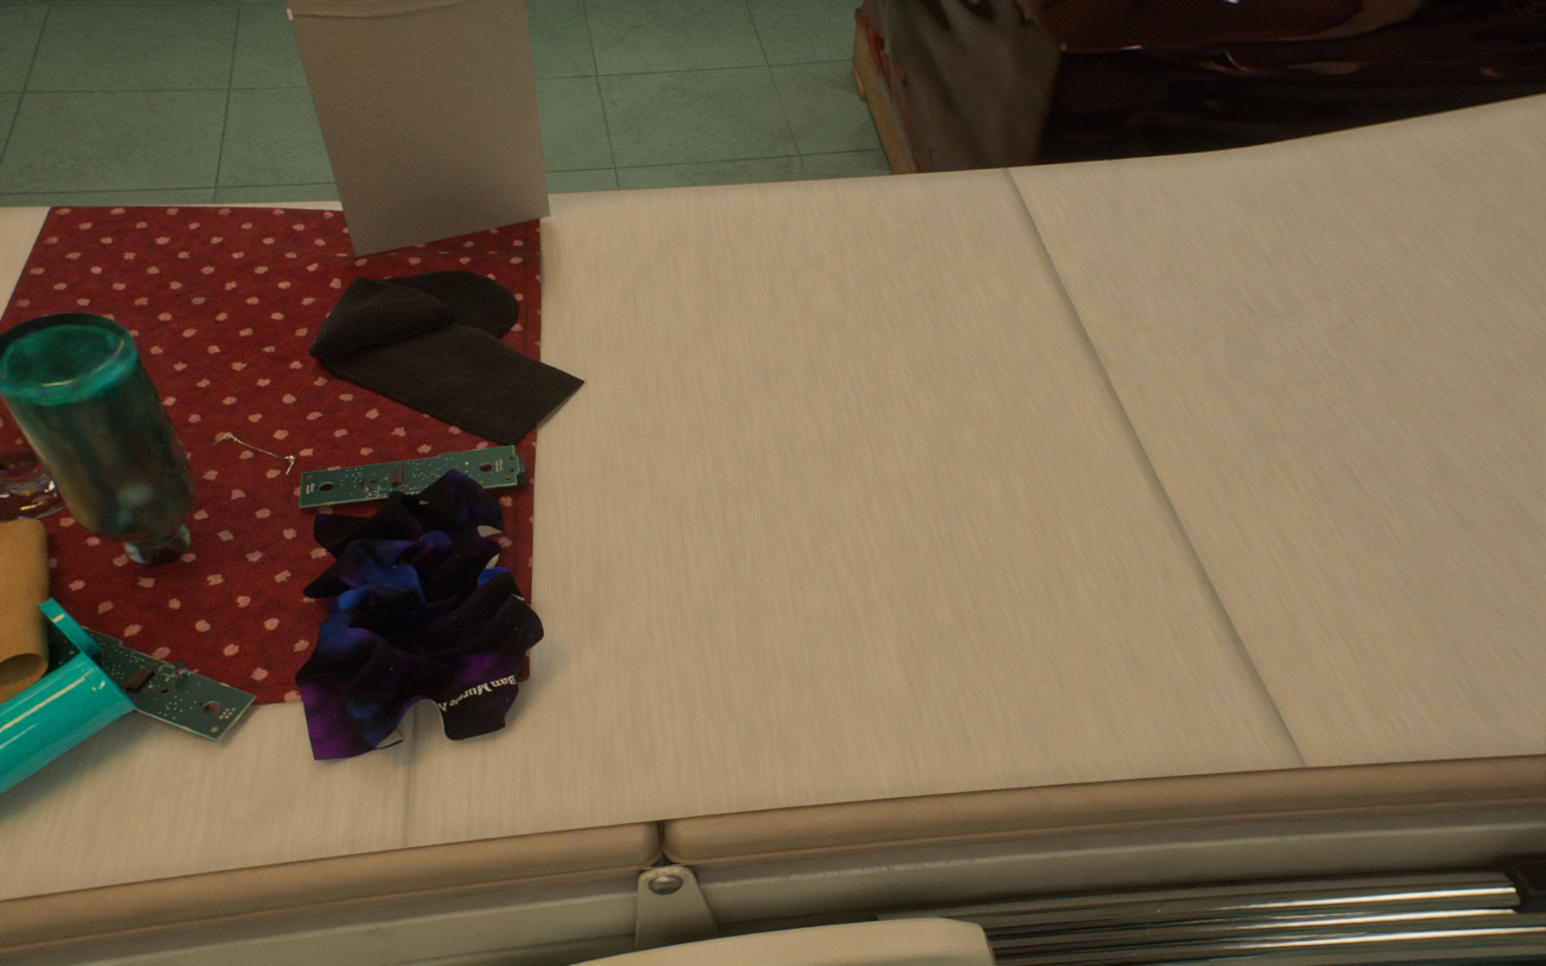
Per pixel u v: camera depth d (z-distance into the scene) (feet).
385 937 2.385
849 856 2.445
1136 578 2.681
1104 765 2.379
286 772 2.351
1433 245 3.412
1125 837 2.485
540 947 2.506
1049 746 2.404
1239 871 2.578
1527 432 2.965
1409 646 2.578
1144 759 2.390
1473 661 2.558
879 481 2.862
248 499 2.786
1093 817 2.373
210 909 2.238
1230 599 2.648
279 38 7.956
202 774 2.349
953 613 2.610
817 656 2.532
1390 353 3.162
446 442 2.913
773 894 2.452
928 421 2.996
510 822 2.285
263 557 2.676
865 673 2.506
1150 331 3.224
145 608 2.585
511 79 3.183
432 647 2.506
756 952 2.287
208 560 2.669
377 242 3.361
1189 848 2.486
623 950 2.544
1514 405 3.022
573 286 3.326
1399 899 2.518
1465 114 3.759
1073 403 3.043
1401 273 3.353
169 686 2.430
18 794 2.326
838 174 7.122
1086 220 3.542
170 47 7.835
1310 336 3.212
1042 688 2.490
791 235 3.487
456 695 2.448
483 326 3.173
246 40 7.925
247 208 3.500
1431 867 2.633
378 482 2.778
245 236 3.416
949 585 2.660
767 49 8.023
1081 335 3.213
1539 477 2.877
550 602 2.618
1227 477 2.883
